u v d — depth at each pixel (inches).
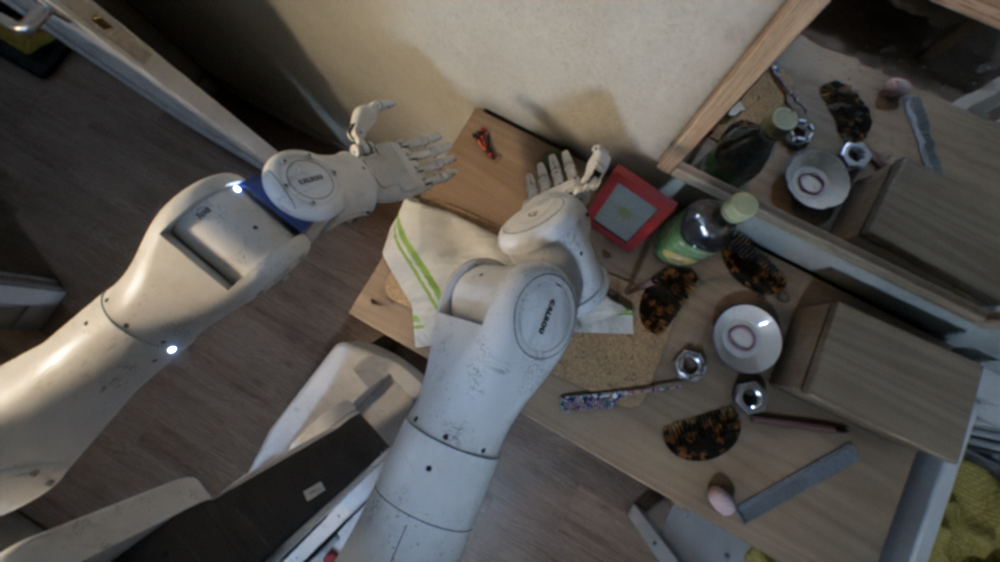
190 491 19.32
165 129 64.69
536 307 11.03
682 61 16.52
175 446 55.87
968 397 20.69
